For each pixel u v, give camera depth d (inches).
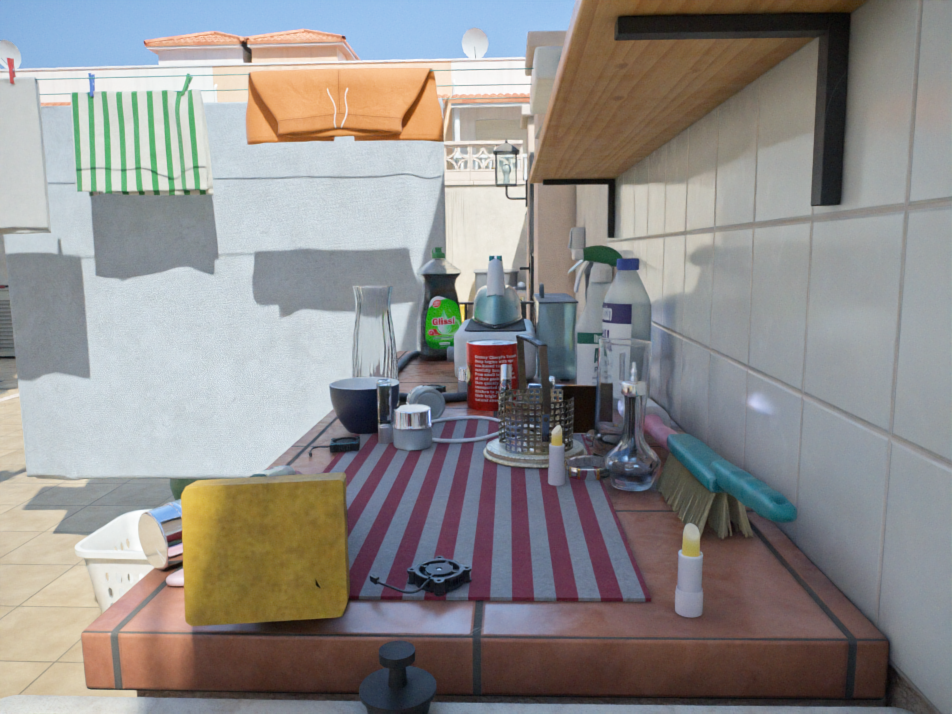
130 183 94.62
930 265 17.54
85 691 77.01
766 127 28.72
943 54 16.94
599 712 17.67
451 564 23.29
